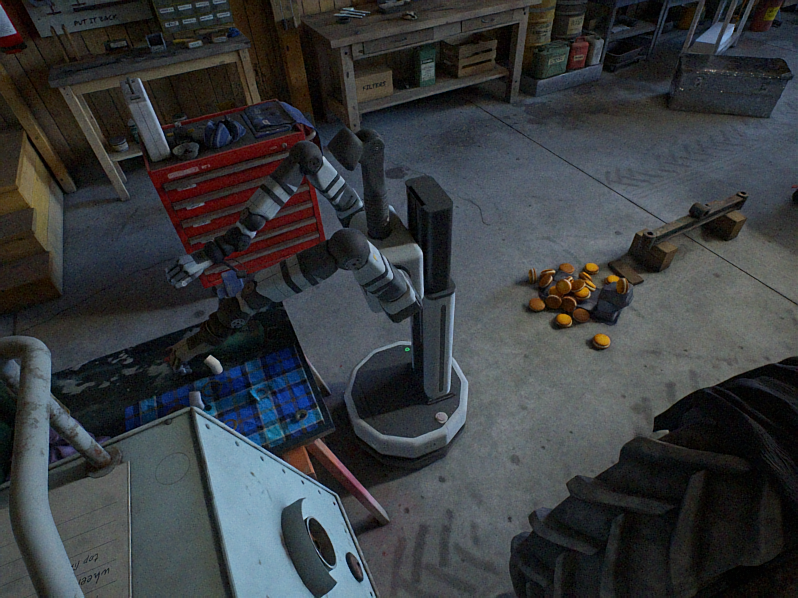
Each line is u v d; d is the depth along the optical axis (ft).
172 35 11.300
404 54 14.284
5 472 3.763
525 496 6.064
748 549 2.638
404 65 14.507
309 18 12.117
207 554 2.038
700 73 12.704
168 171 6.931
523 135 12.961
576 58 14.585
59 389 4.316
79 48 10.648
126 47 10.584
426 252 4.460
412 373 6.514
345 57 11.264
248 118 7.874
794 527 2.627
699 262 8.998
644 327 7.940
